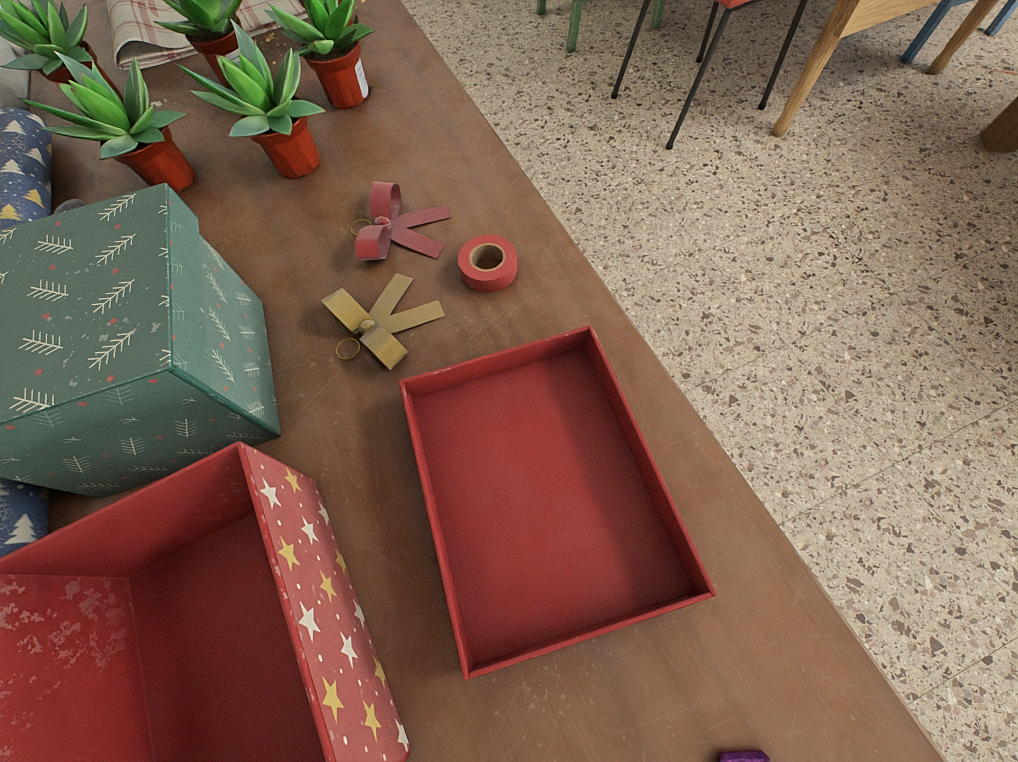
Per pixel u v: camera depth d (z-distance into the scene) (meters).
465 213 0.391
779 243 1.420
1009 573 0.987
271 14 0.409
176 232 0.256
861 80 1.729
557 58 1.928
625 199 1.546
